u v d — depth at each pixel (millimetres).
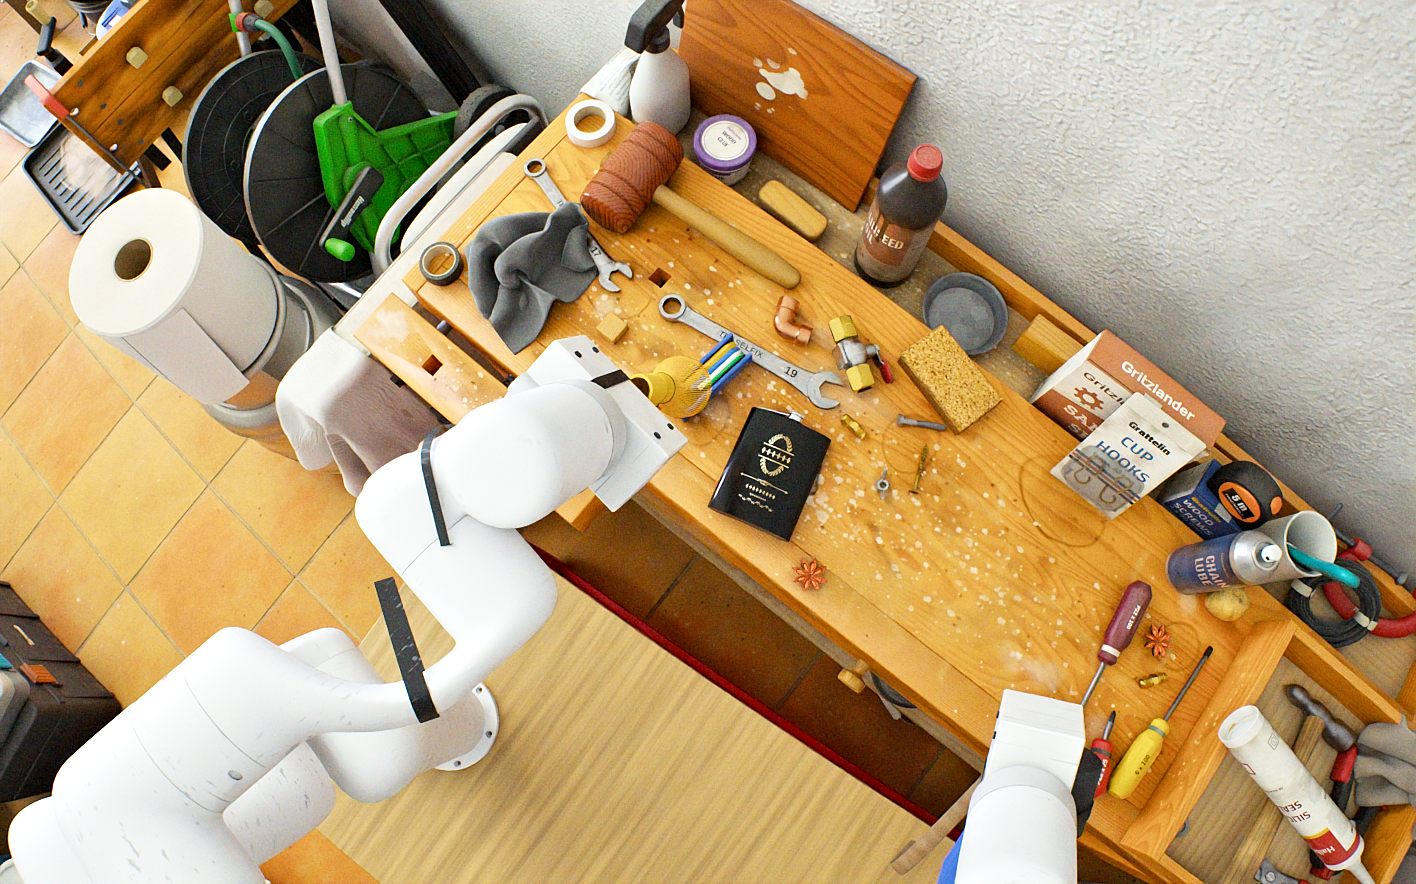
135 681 1711
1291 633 789
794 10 890
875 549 903
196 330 1098
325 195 1351
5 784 1389
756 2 915
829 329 971
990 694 857
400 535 492
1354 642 866
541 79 1542
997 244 1017
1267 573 731
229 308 1145
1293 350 775
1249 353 828
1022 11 694
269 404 1377
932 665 867
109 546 1797
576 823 968
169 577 1775
